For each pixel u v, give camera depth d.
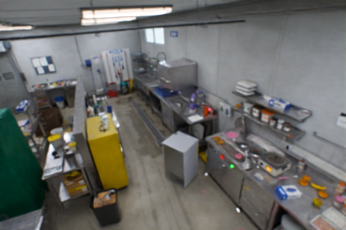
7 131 2.425
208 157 3.266
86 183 2.936
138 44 7.774
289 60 2.202
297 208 1.880
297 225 2.135
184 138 3.236
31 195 2.608
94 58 7.236
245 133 3.176
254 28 2.540
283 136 2.489
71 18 3.763
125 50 7.628
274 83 2.463
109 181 3.127
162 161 3.956
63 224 2.786
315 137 2.137
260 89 2.699
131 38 7.554
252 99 2.600
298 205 1.909
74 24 6.512
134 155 4.194
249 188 2.427
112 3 1.909
